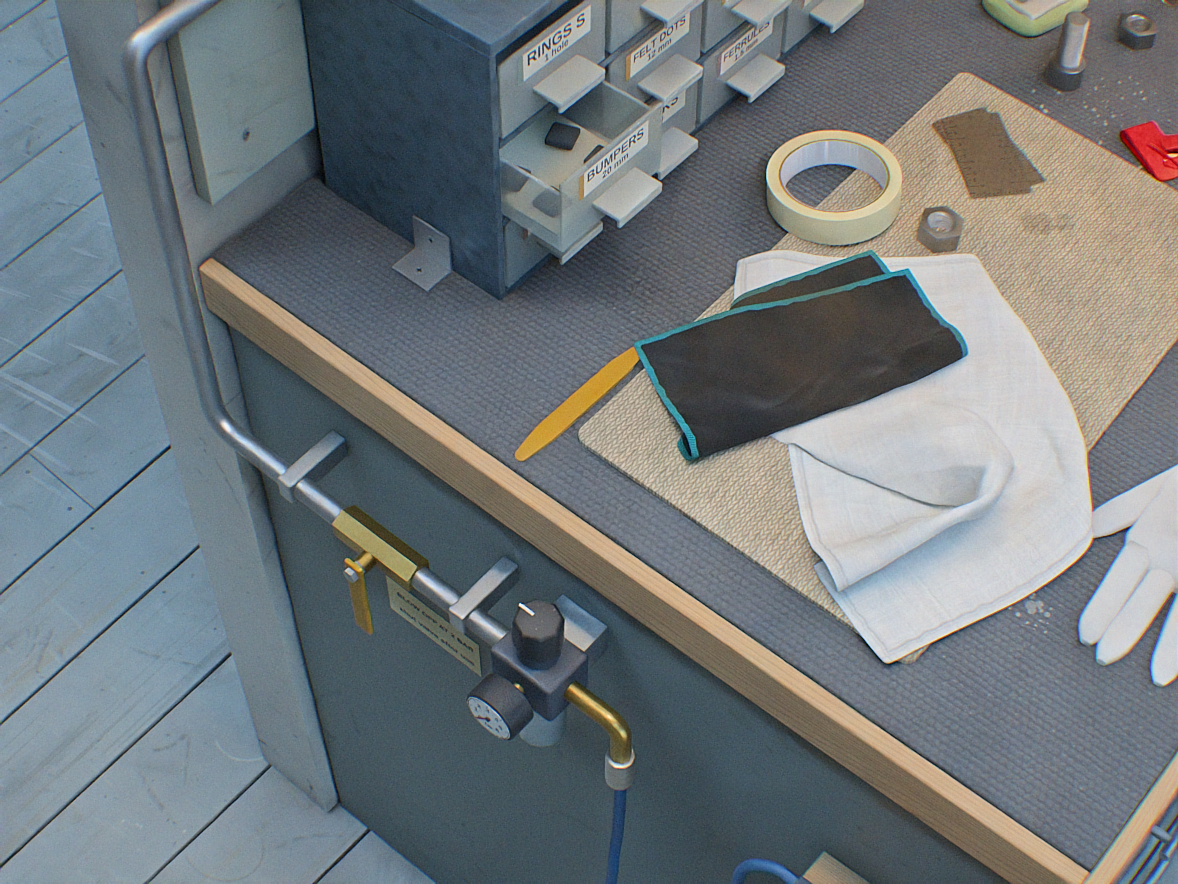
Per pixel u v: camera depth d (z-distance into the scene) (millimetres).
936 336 1271
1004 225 1362
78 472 2339
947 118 1427
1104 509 1208
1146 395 1274
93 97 1276
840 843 1266
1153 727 1119
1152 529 1194
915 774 1105
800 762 1228
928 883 1216
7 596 2228
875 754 1120
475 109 1184
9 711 2133
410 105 1233
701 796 1373
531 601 1249
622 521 1211
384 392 1274
